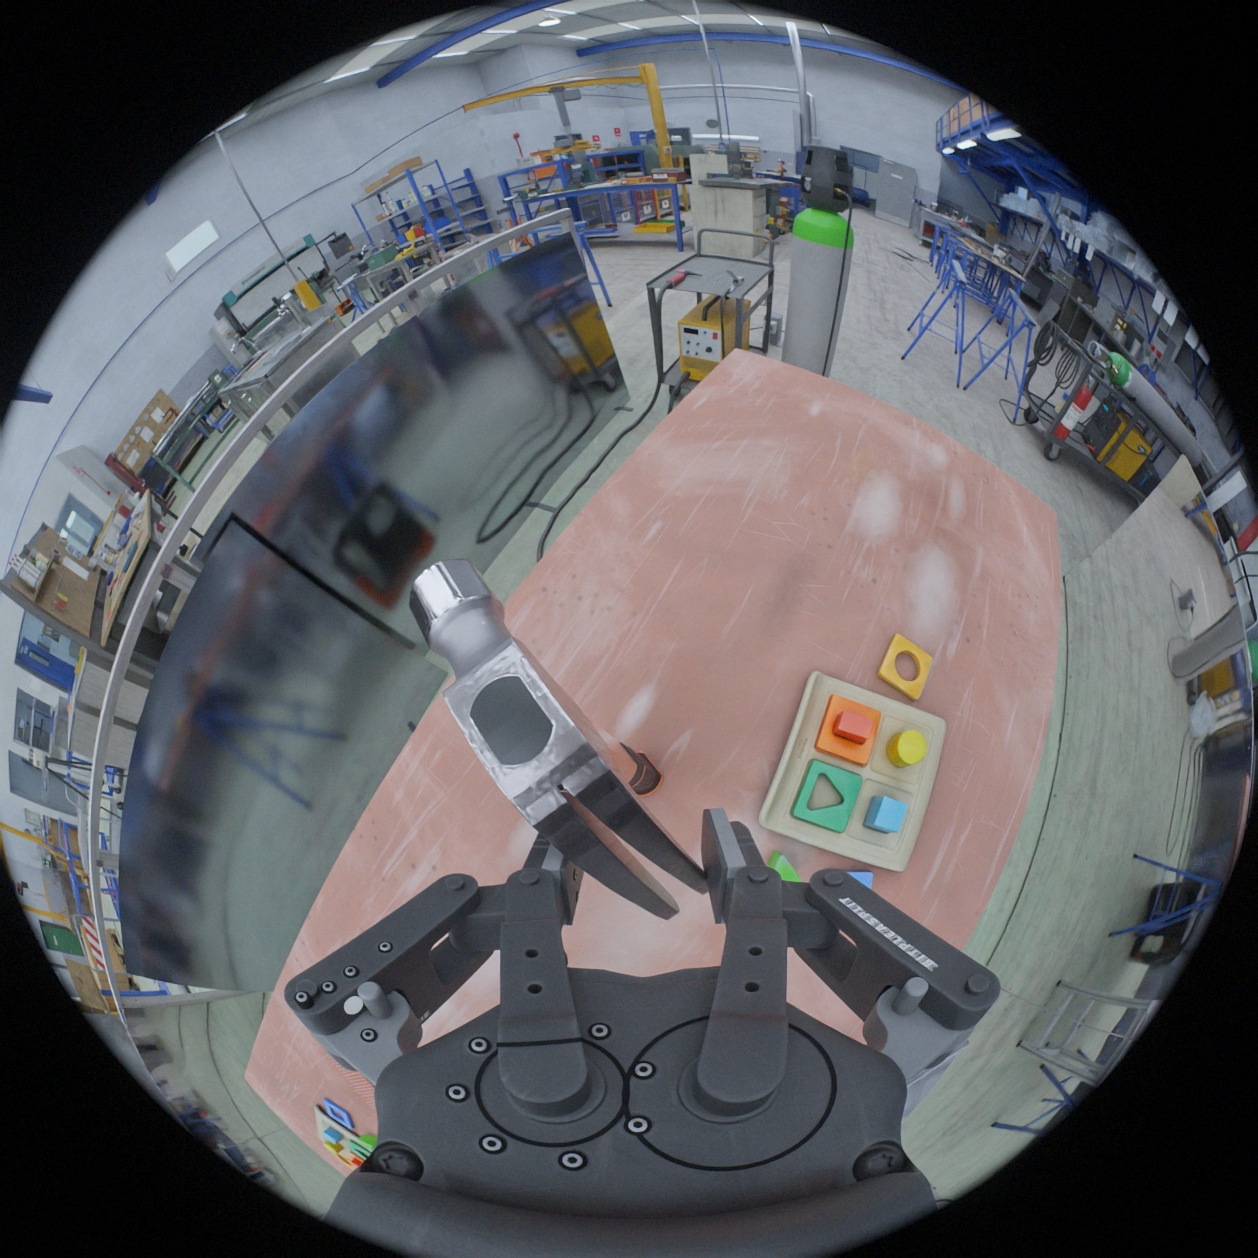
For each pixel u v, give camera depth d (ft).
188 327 8.402
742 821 1.210
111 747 4.193
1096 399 5.179
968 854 0.982
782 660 1.384
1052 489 4.308
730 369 2.040
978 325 6.723
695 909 1.123
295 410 5.434
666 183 6.845
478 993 1.072
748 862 0.326
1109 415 2.665
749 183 5.954
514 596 1.649
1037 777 2.995
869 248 9.738
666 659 1.453
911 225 13.395
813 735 1.242
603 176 15.895
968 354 6.002
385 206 6.021
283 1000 1.028
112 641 3.122
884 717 1.199
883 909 0.208
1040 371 5.731
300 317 4.644
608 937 1.123
